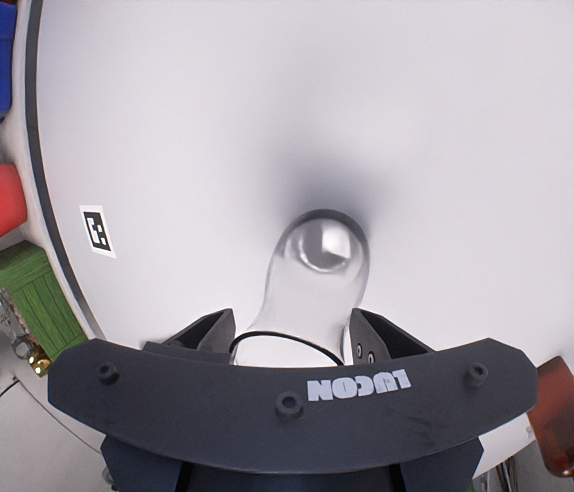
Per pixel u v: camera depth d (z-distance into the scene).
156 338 0.394
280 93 0.187
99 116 0.253
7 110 0.324
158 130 0.233
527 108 0.125
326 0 0.146
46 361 0.407
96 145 0.272
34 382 0.481
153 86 0.216
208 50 0.188
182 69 0.201
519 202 0.153
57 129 0.296
